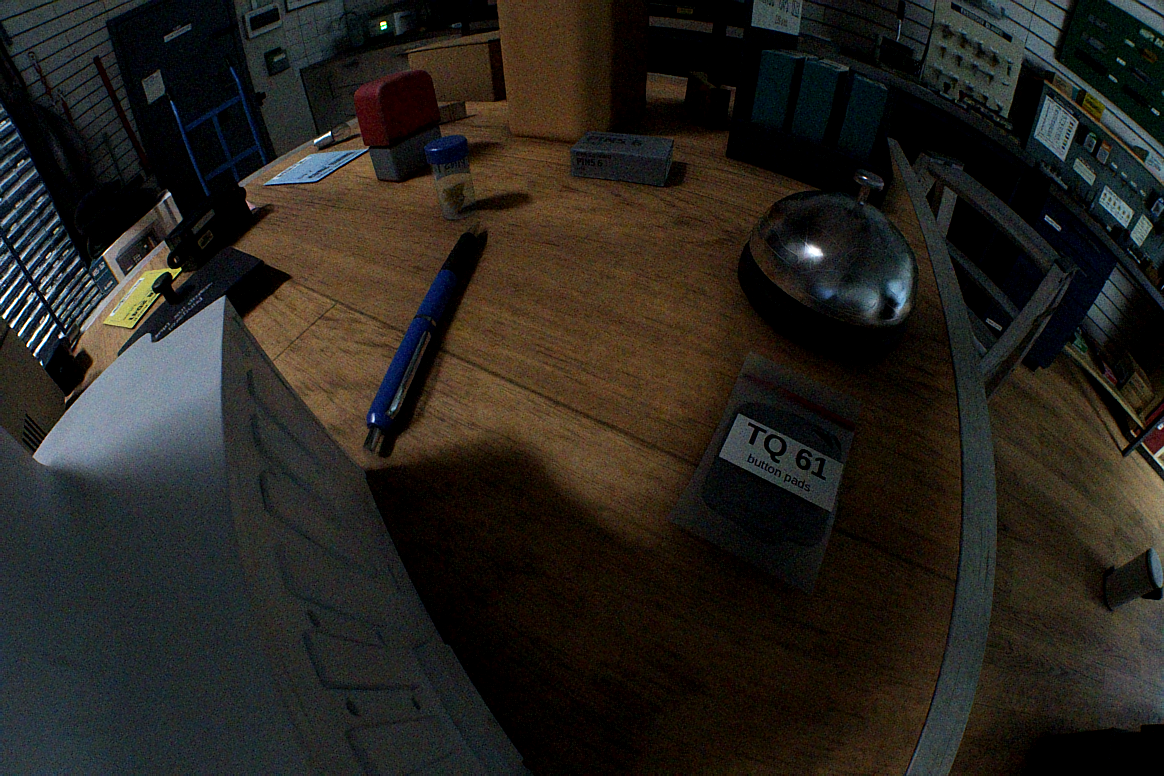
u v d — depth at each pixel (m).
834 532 0.108
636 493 0.119
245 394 0.058
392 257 0.199
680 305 0.168
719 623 0.096
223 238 0.237
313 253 0.211
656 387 0.142
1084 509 0.774
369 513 0.103
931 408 0.133
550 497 0.119
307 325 0.170
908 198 0.265
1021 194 0.897
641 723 0.082
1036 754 0.325
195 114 1.531
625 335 0.157
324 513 0.070
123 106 0.940
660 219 0.212
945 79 0.860
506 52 0.248
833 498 0.100
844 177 0.234
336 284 0.188
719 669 0.088
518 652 0.093
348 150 0.332
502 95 0.408
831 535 0.107
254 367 0.068
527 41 0.235
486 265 0.189
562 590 0.103
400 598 0.084
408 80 0.216
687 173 0.254
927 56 0.839
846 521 0.110
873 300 0.124
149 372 0.052
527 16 0.218
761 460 0.108
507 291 0.176
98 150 0.940
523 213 0.219
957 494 0.110
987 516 0.103
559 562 0.107
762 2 0.188
